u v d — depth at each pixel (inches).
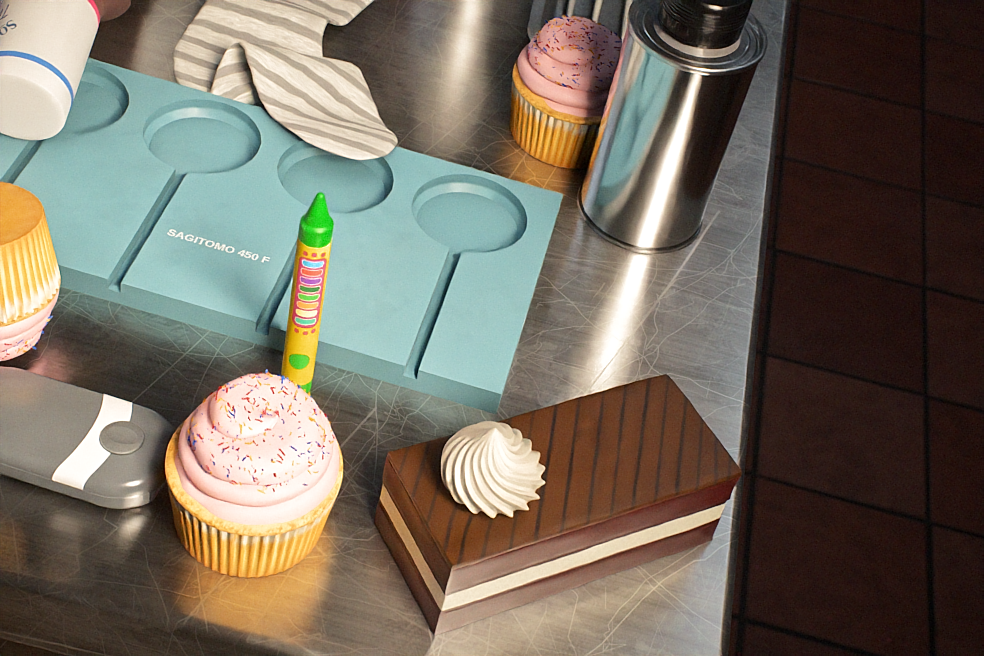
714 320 27.25
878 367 79.50
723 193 29.77
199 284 25.20
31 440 22.27
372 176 28.24
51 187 26.23
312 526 21.57
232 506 21.08
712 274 28.09
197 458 21.17
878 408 77.41
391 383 25.00
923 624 68.59
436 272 26.29
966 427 77.51
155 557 22.01
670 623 22.62
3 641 23.34
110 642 21.93
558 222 28.42
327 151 28.47
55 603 21.56
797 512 71.86
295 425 21.31
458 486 21.05
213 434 21.21
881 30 101.62
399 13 32.22
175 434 21.99
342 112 29.22
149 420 22.86
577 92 28.55
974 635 68.60
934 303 83.63
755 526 70.87
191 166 27.65
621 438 22.75
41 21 26.37
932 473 74.95
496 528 21.25
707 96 25.84
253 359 24.90
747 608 67.61
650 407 23.28
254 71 28.74
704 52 25.76
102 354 24.47
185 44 30.18
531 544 21.29
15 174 26.64
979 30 103.40
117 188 26.48
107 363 24.36
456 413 24.78
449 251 27.17
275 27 30.56
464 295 26.00
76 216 25.85
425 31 31.92
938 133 94.63
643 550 22.92
